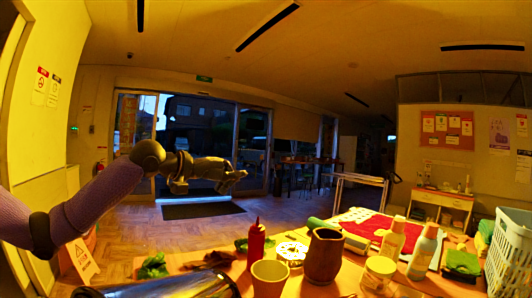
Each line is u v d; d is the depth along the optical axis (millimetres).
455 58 1160
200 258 585
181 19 1507
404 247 596
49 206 812
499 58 571
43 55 501
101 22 1142
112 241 1520
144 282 175
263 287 374
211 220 2695
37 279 374
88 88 2116
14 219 78
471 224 1201
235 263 585
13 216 77
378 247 660
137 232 1889
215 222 2640
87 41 1380
